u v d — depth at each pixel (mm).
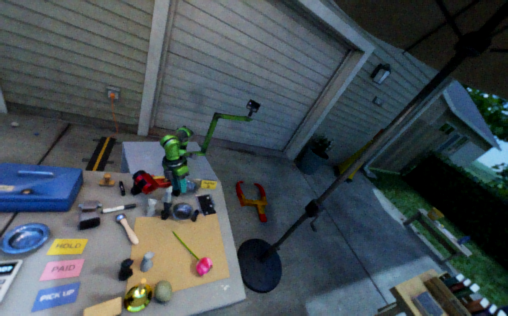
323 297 1819
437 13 1164
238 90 2687
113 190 973
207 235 1010
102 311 617
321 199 1260
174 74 2293
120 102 2105
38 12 1491
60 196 763
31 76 1735
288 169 3418
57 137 1873
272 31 2321
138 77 2004
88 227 795
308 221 2570
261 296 1581
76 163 1755
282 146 3754
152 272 782
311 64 2778
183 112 2646
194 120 2780
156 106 2427
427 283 1480
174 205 1060
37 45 1614
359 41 2496
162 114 2571
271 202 2534
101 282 692
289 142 3692
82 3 1539
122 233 842
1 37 1519
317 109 3248
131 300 661
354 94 3146
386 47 2727
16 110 1873
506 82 1140
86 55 1750
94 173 997
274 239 2088
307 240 2294
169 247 883
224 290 848
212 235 1023
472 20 1102
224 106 2783
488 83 1235
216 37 2177
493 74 1173
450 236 3249
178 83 2375
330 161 4246
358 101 3271
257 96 2846
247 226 2062
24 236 695
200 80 2435
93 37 1691
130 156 1280
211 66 2365
